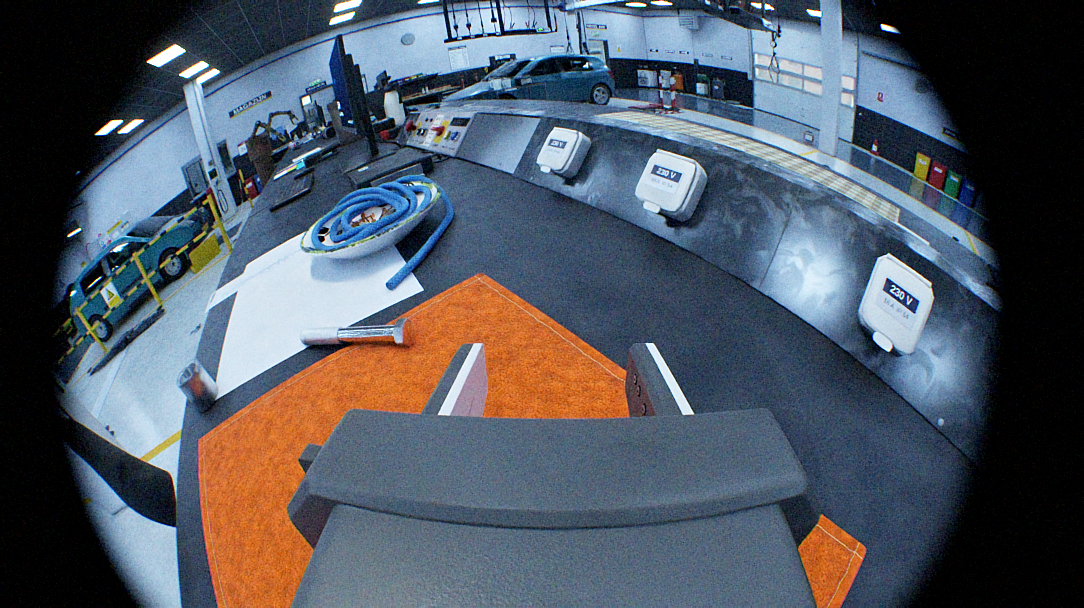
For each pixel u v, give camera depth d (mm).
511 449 63
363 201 566
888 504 135
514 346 307
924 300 163
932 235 403
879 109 4977
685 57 10128
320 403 283
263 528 190
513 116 673
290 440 254
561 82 6478
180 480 219
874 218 231
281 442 253
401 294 396
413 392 282
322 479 55
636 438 64
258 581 156
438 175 733
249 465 234
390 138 1359
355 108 760
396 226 431
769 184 315
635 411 116
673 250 397
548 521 51
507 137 676
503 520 51
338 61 694
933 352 166
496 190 601
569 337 307
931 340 169
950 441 137
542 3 8365
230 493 211
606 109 1247
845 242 249
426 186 536
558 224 472
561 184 553
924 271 176
